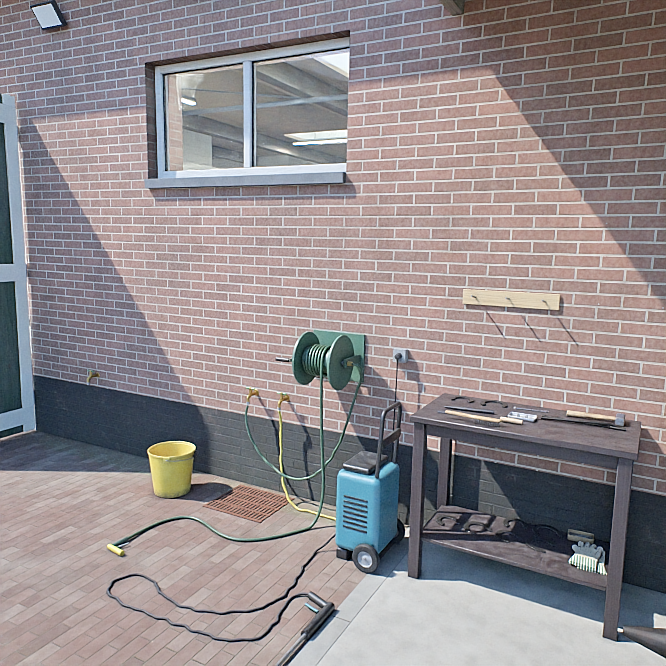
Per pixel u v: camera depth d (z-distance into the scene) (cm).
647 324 290.5
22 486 411.5
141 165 432.1
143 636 260.0
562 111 296.6
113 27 427.9
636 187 285.6
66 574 306.2
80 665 242.5
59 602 283.1
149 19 411.8
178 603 281.4
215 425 429.7
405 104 333.7
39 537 342.9
